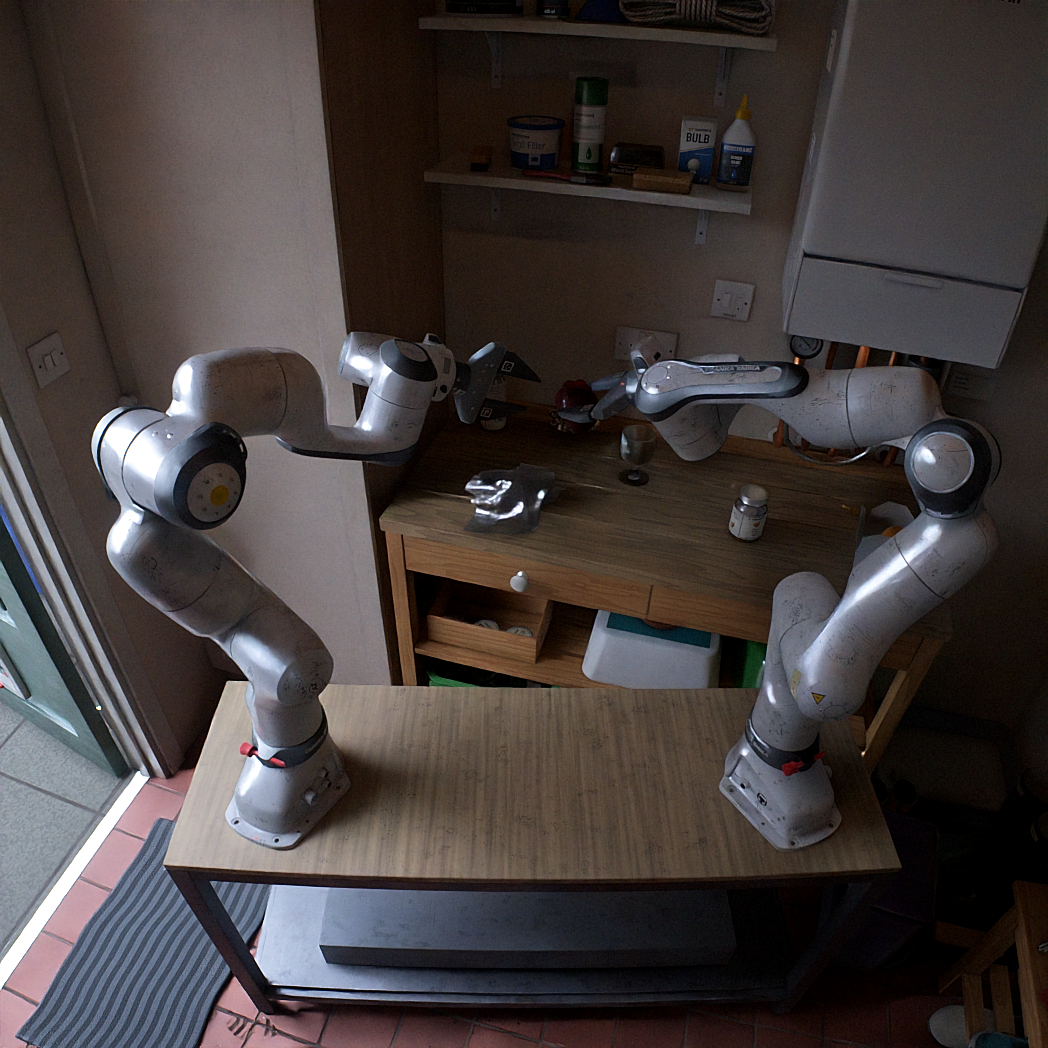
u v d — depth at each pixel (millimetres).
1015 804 1673
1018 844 1625
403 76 1384
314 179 1220
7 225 1254
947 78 1052
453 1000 1502
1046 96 1022
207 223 1327
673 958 1524
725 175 1395
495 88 1520
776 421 1795
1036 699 2039
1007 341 1257
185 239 1359
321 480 1626
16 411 1347
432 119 1556
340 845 1179
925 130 1105
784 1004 1545
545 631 1897
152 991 1587
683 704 1424
